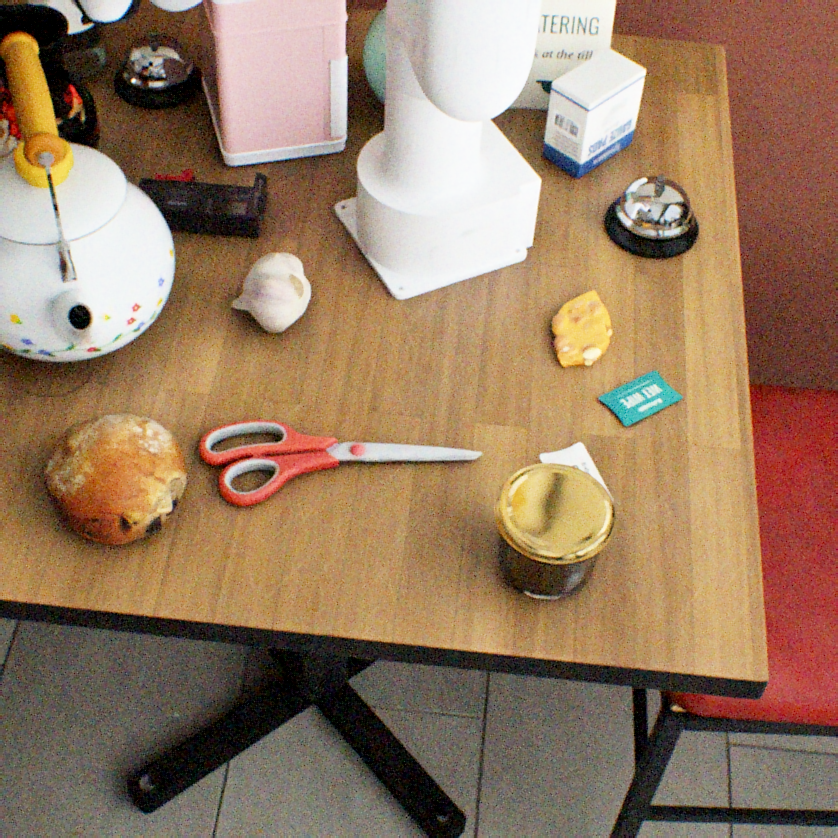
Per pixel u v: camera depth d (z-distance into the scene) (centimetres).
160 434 102.2
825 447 147.5
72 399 110.5
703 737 177.2
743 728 133.2
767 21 152.6
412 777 167.8
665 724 132.6
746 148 165.7
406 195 116.4
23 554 100.9
